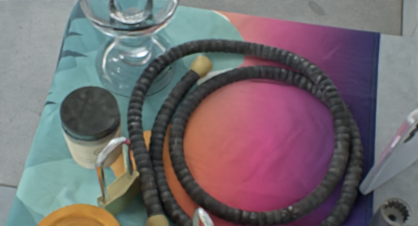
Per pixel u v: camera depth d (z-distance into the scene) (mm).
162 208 772
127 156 715
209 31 908
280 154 820
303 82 851
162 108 830
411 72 883
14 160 1821
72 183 796
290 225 776
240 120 842
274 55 870
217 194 792
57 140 822
